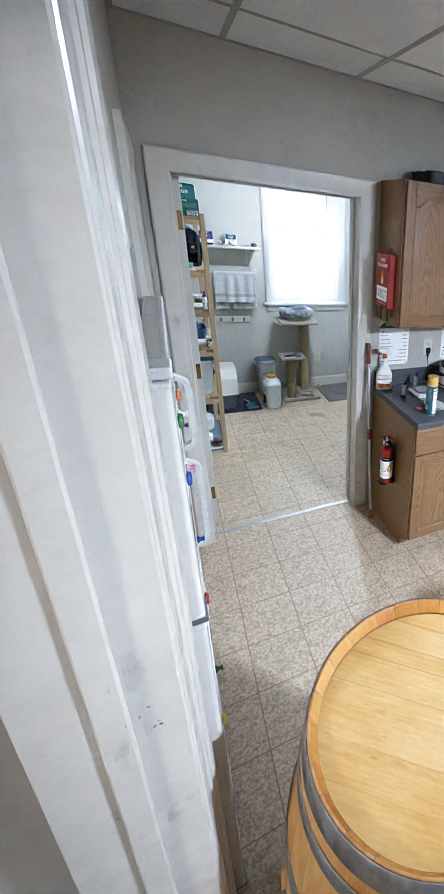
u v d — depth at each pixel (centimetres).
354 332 268.6
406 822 79.1
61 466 43.8
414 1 134.7
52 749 54.9
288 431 407.0
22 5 32.1
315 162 218.6
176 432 70.0
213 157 194.4
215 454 357.0
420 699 99.9
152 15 167.2
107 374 43.4
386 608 117.8
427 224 229.4
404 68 194.6
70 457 44.3
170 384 66.8
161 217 192.5
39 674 50.6
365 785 83.7
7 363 38.2
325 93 209.9
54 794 57.4
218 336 446.5
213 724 96.2
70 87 36.1
